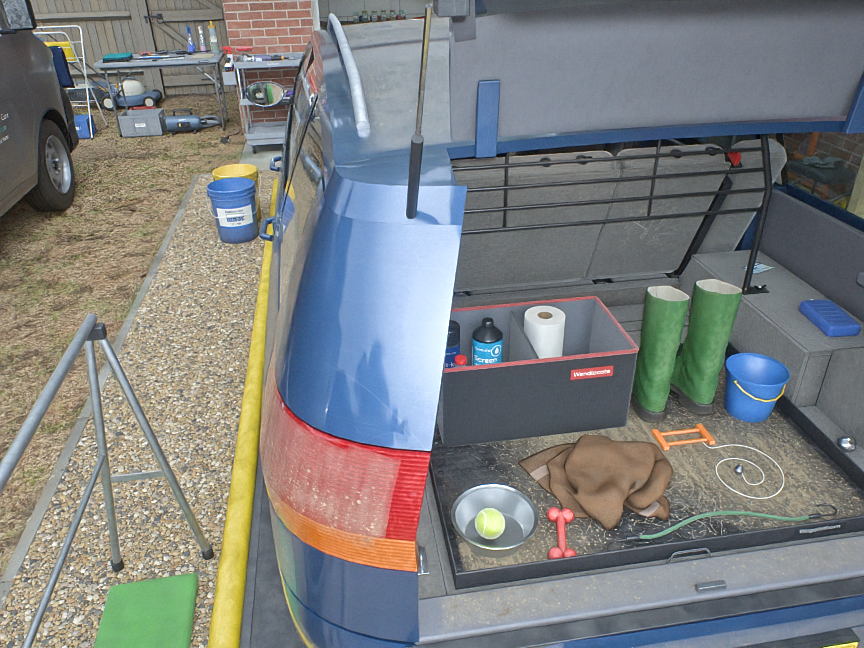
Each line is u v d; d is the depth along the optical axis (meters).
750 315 2.020
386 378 1.120
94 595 2.137
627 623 1.306
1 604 2.113
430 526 1.534
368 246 1.144
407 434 1.116
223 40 8.635
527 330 1.869
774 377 1.847
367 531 1.177
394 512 1.153
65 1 8.221
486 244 2.152
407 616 1.257
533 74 1.207
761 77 1.289
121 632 1.975
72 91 8.194
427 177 1.166
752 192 2.143
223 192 4.380
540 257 2.243
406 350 1.114
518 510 1.529
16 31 4.370
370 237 1.144
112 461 2.694
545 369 1.684
